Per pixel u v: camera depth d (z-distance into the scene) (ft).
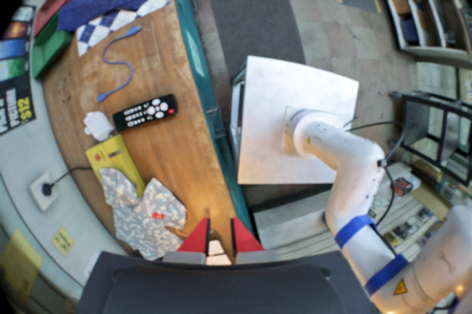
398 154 4.961
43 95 0.795
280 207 4.579
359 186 0.702
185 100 1.176
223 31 2.886
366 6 2.562
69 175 1.228
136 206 1.265
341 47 3.219
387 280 0.412
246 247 0.272
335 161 0.862
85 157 1.210
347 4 2.601
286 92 1.331
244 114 1.374
